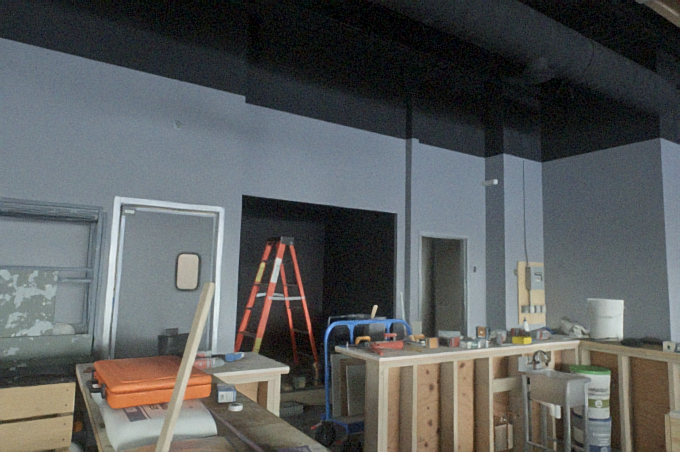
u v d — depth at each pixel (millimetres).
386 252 6236
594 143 6612
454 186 6718
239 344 5717
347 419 3733
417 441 3346
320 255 7610
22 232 3748
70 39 4049
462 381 3635
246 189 4998
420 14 3677
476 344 3591
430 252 7979
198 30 4673
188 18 4628
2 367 2971
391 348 3173
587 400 3493
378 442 2997
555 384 3463
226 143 4732
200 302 975
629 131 6221
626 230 6147
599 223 6457
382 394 3046
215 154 4661
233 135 4780
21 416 1410
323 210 7712
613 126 6406
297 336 7267
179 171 4456
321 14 4571
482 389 3646
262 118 5169
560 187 6999
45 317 3122
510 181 6861
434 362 3310
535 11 4187
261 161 5120
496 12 3860
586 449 3453
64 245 3897
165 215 4406
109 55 4207
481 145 7108
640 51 6188
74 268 3227
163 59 4463
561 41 4335
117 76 4229
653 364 3848
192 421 1465
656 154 5917
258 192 5070
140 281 4231
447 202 6615
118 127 4197
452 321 7899
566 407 3364
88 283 3894
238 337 5710
